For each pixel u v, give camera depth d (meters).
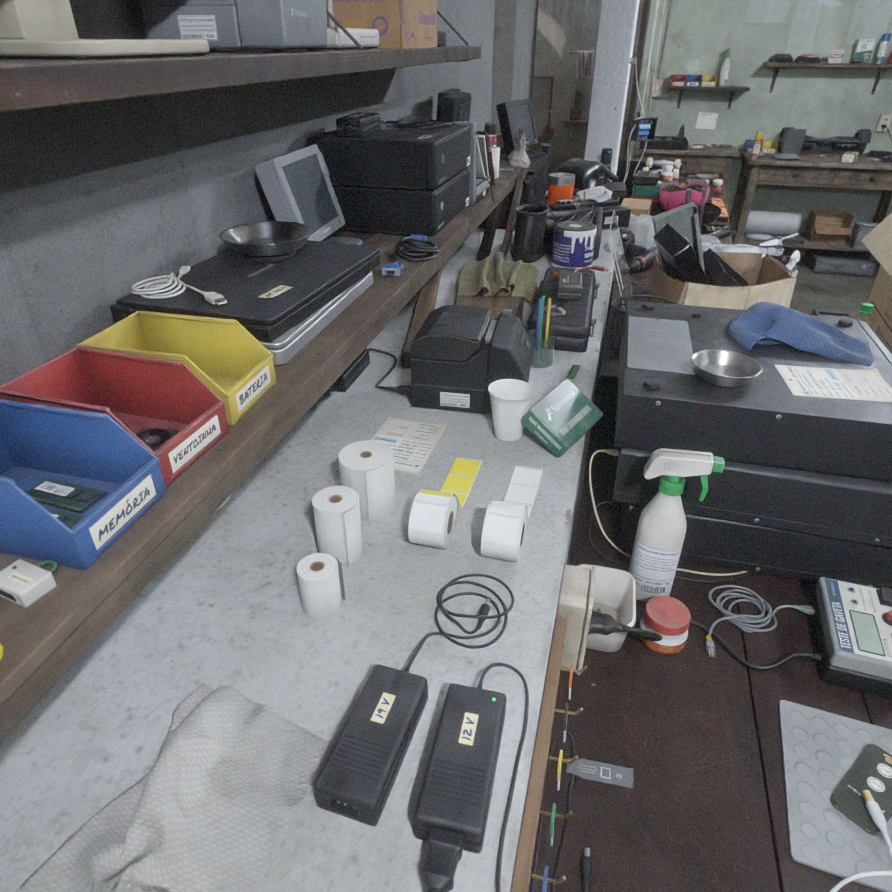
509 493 0.910
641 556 0.946
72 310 0.795
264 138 1.152
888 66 4.561
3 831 0.522
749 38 4.842
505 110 2.216
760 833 0.700
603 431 1.417
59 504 0.558
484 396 1.077
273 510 0.877
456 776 0.527
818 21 4.688
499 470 0.959
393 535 0.833
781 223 5.147
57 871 0.496
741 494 0.957
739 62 4.931
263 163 1.059
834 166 4.611
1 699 0.411
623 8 2.605
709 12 4.825
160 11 0.799
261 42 0.793
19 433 0.588
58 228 0.758
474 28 2.406
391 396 1.158
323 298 0.887
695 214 1.569
